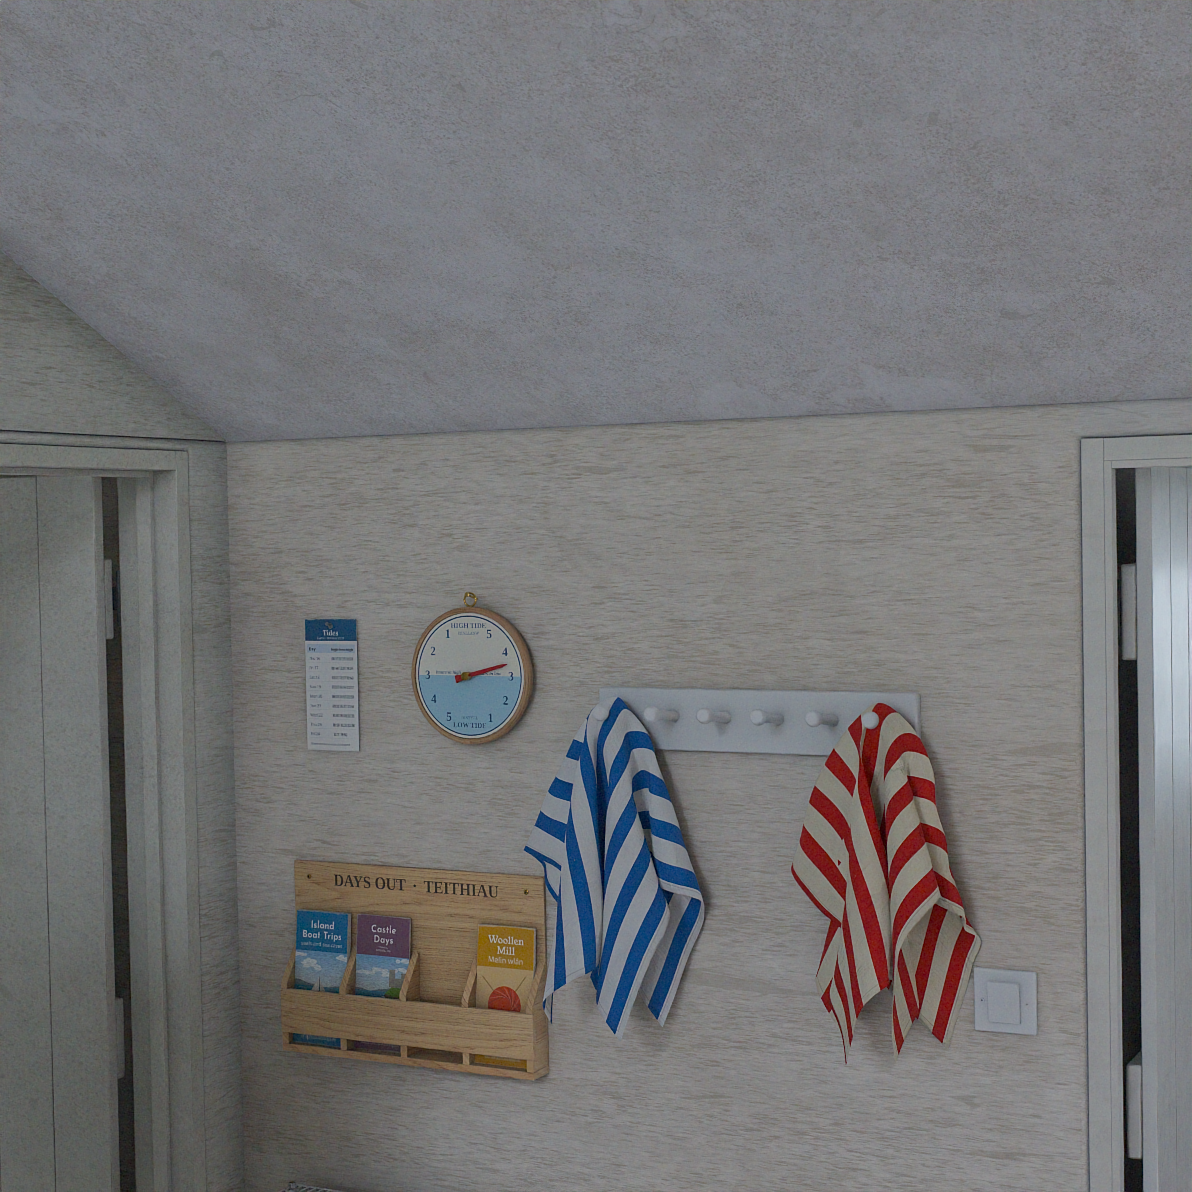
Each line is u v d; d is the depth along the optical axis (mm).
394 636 3207
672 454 2976
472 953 3153
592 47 2206
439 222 2595
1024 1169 2773
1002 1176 2787
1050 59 2081
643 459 2997
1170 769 2846
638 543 3006
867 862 2711
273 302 2875
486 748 3137
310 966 3271
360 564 3231
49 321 2975
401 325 2866
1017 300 2506
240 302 2894
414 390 3044
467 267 2684
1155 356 2564
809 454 2878
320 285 2804
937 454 2793
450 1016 3124
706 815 2971
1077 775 2721
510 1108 3141
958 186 2312
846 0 2057
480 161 2449
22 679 3333
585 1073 3078
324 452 3255
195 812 3269
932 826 2735
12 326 2907
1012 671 2756
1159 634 2785
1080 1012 2731
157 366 3136
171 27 2318
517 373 2932
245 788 3350
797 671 2898
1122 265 2394
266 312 2906
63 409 3000
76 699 3282
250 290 2855
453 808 3168
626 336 2773
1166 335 2515
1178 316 2471
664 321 2716
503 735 3099
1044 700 2737
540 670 3089
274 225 2679
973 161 2264
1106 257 2385
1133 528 2976
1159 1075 2777
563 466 3059
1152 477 2749
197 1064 3272
